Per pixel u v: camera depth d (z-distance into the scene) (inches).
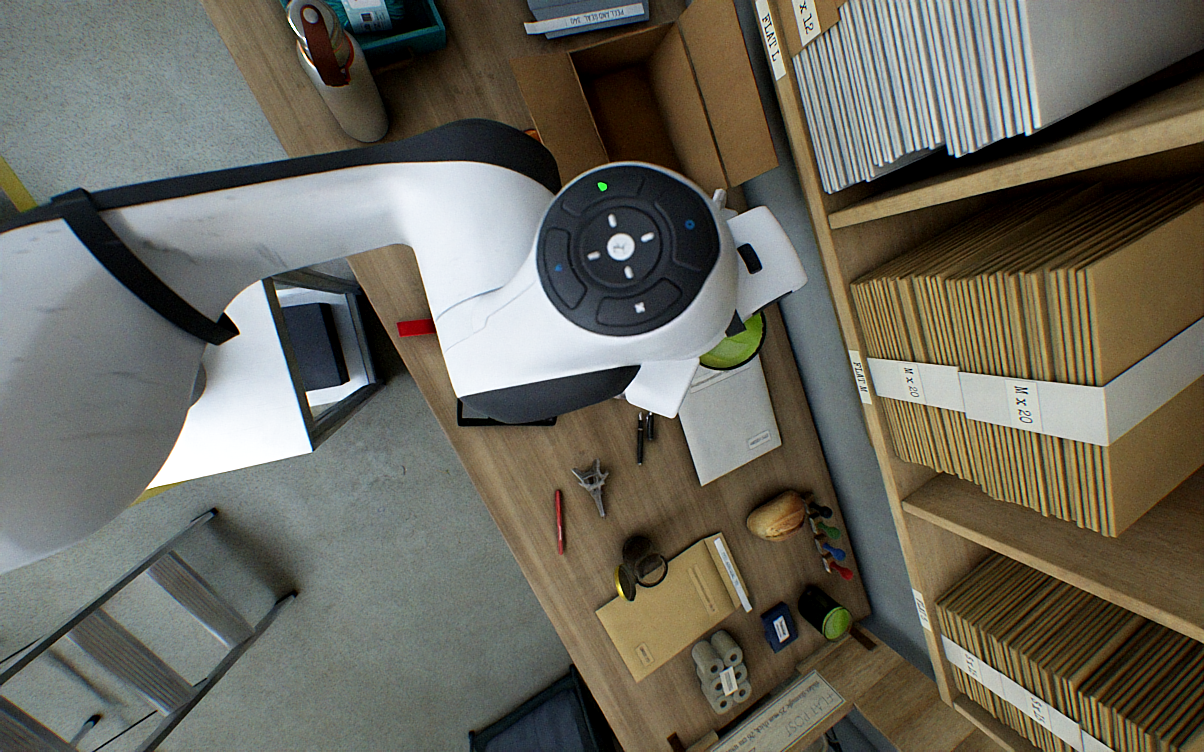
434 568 66.17
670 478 35.99
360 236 9.06
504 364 7.96
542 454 32.19
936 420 16.75
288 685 61.84
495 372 8.15
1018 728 20.46
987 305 13.21
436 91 26.83
